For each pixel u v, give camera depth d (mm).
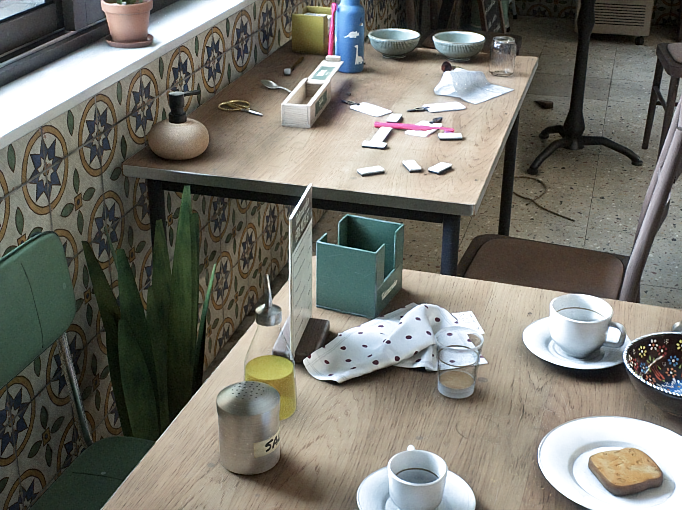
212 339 2813
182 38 2293
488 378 1364
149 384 1907
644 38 6253
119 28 2166
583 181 4096
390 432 1252
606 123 4762
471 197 1931
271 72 2685
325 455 1208
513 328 1486
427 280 1620
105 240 2135
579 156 4357
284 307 1534
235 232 2884
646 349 1349
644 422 1242
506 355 1418
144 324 1855
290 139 2213
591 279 2268
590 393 1335
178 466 1186
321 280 1513
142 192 2276
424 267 3381
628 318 1517
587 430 1235
